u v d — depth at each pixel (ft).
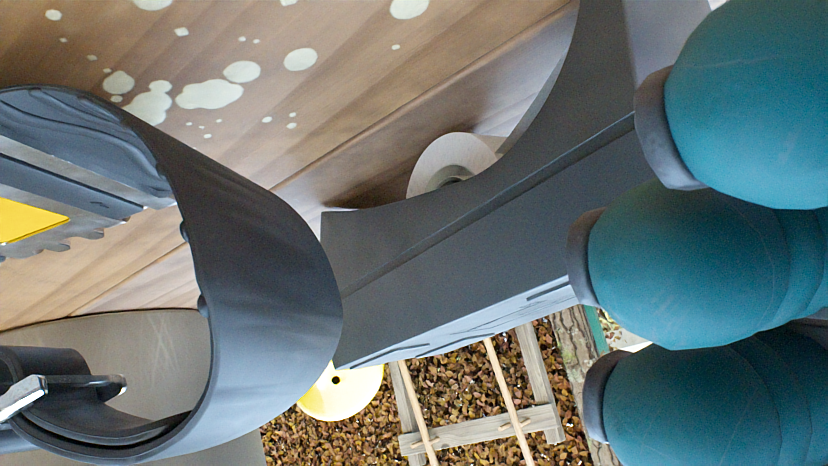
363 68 0.495
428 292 0.553
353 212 0.684
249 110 0.517
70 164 0.392
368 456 9.863
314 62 0.471
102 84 0.438
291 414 10.622
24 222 0.462
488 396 8.982
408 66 0.507
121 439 0.314
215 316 0.262
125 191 0.447
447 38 0.481
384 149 0.652
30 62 0.399
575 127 0.416
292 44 0.444
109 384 0.389
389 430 8.908
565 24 0.500
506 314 0.574
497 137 0.609
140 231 0.717
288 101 0.517
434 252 0.541
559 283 0.455
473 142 0.585
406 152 0.673
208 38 0.417
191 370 1.048
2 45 0.379
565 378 7.491
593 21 0.419
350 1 0.413
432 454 7.253
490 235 0.484
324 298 0.380
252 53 0.443
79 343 0.963
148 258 0.812
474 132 0.663
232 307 0.275
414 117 0.597
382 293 0.611
